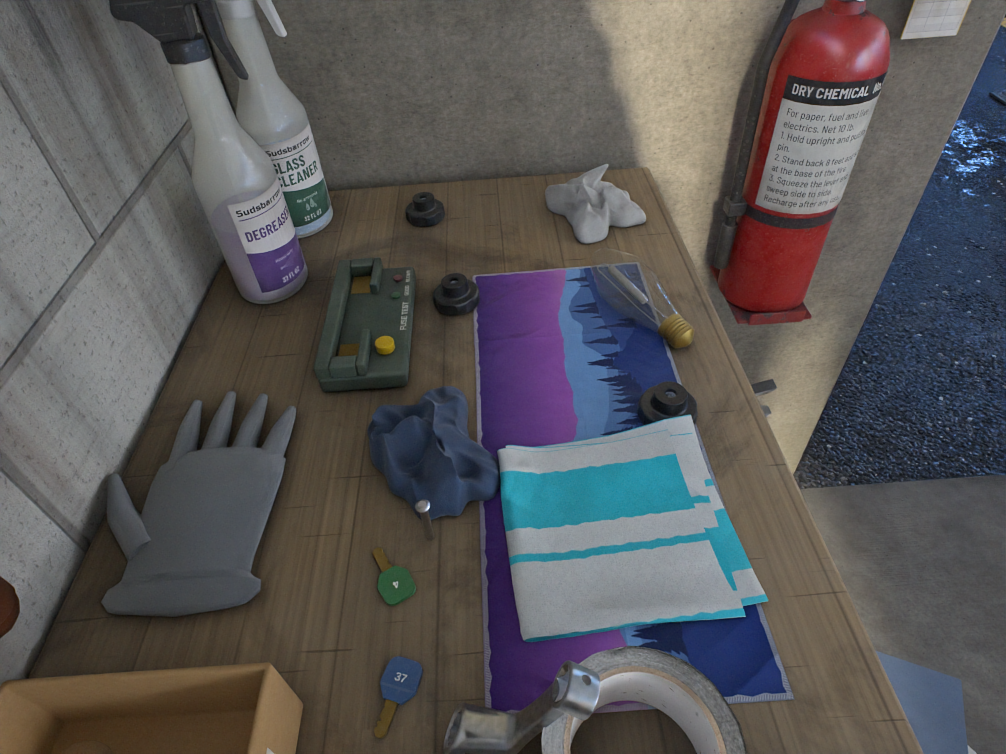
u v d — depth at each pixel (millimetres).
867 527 1419
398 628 418
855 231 996
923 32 770
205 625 427
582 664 347
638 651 350
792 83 712
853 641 395
